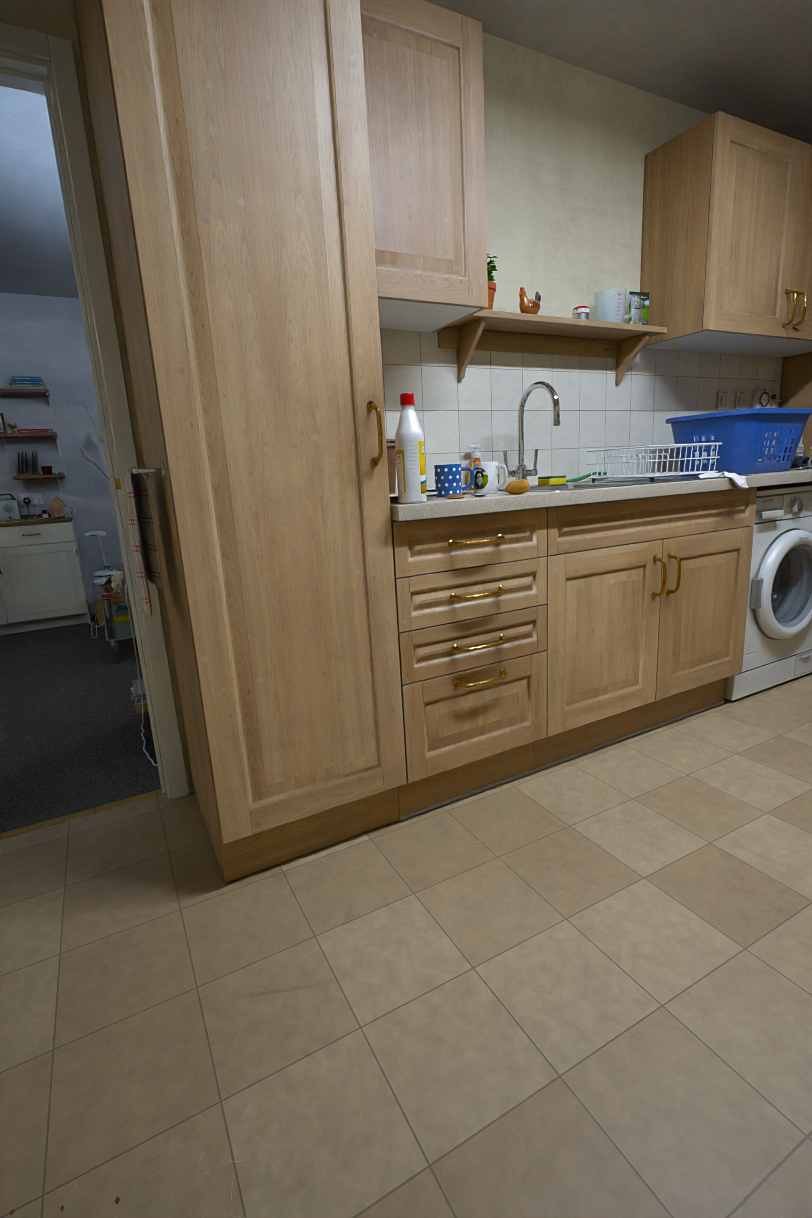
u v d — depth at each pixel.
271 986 1.150
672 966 1.145
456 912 1.316
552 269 2.204
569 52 2.029
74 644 3.816
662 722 2.183
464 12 1.826
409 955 1.206
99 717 2.563
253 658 1.318
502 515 1.579
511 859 1.484
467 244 1.670
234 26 1.086
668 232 2.275
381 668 1.482
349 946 1.237
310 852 1.556
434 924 1.285
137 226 1.068
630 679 1.957
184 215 1.106
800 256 2.390
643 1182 0.805
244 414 1.216
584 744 1.996
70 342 4.350
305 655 1.377
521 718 1.753
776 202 2.264
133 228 1.078
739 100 2.357
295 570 1.329
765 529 2.229
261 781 1.383
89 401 4.473
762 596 2.239
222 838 1.359
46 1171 0.857
